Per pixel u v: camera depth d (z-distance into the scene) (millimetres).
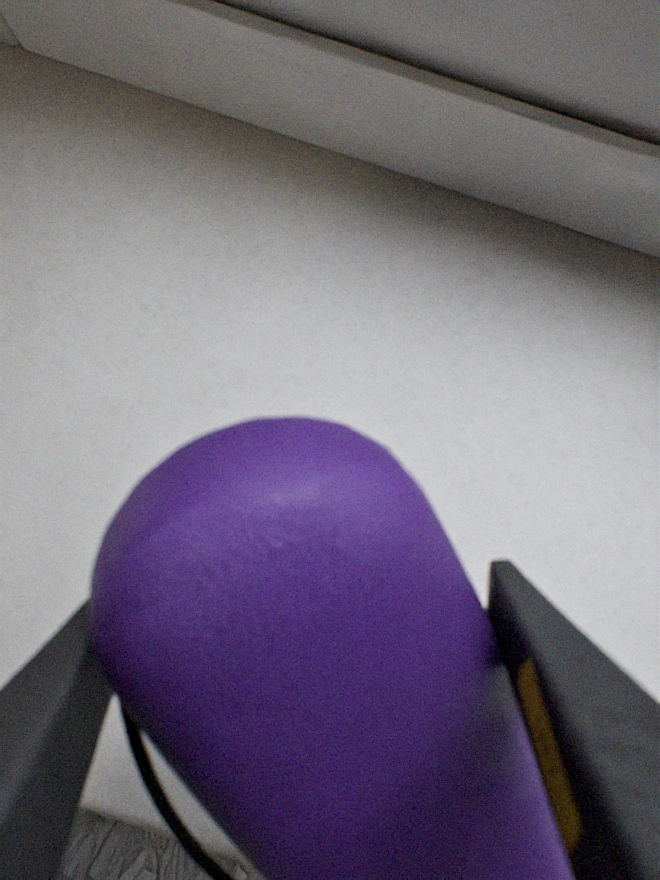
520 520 251
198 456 99
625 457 255
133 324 257
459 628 106
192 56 235
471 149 234
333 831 110
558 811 90
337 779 105
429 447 253
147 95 268
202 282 259
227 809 107
